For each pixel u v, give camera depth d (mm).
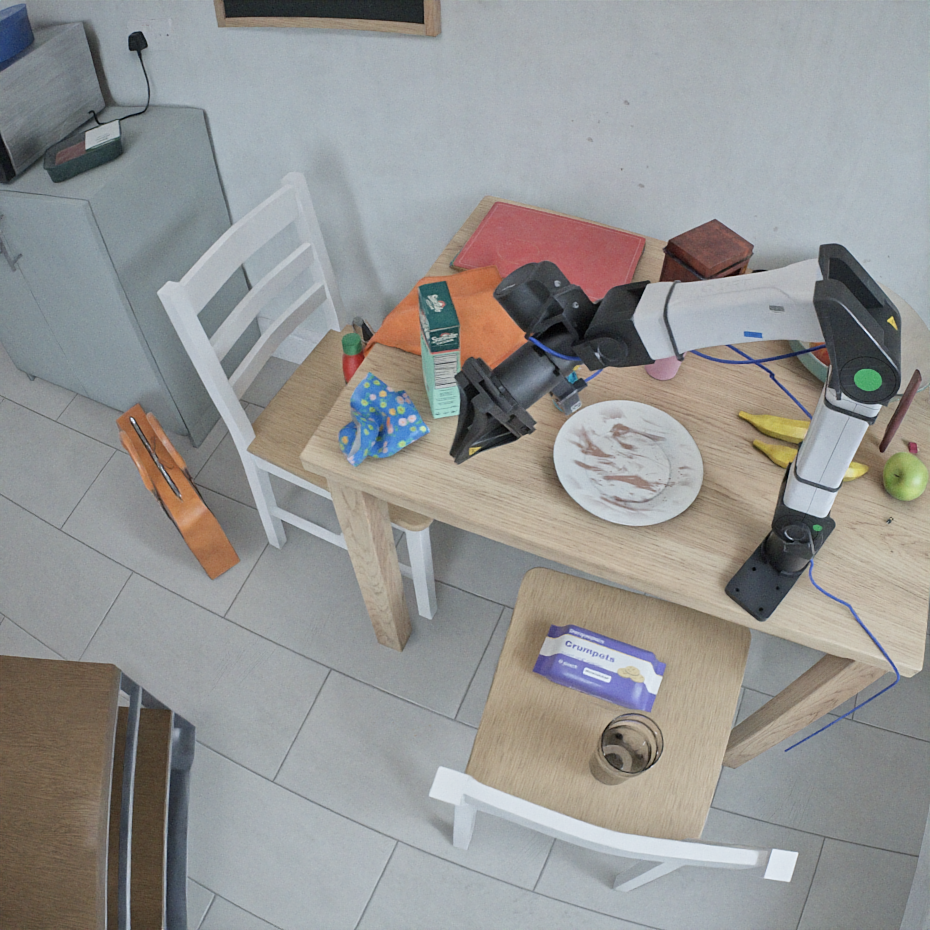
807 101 928
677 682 1083
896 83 824
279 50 1212
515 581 1685
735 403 1025
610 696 1029
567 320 696
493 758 1018
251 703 1502
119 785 1223
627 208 1256
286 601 1648
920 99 823
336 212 1543
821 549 885
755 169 1075
